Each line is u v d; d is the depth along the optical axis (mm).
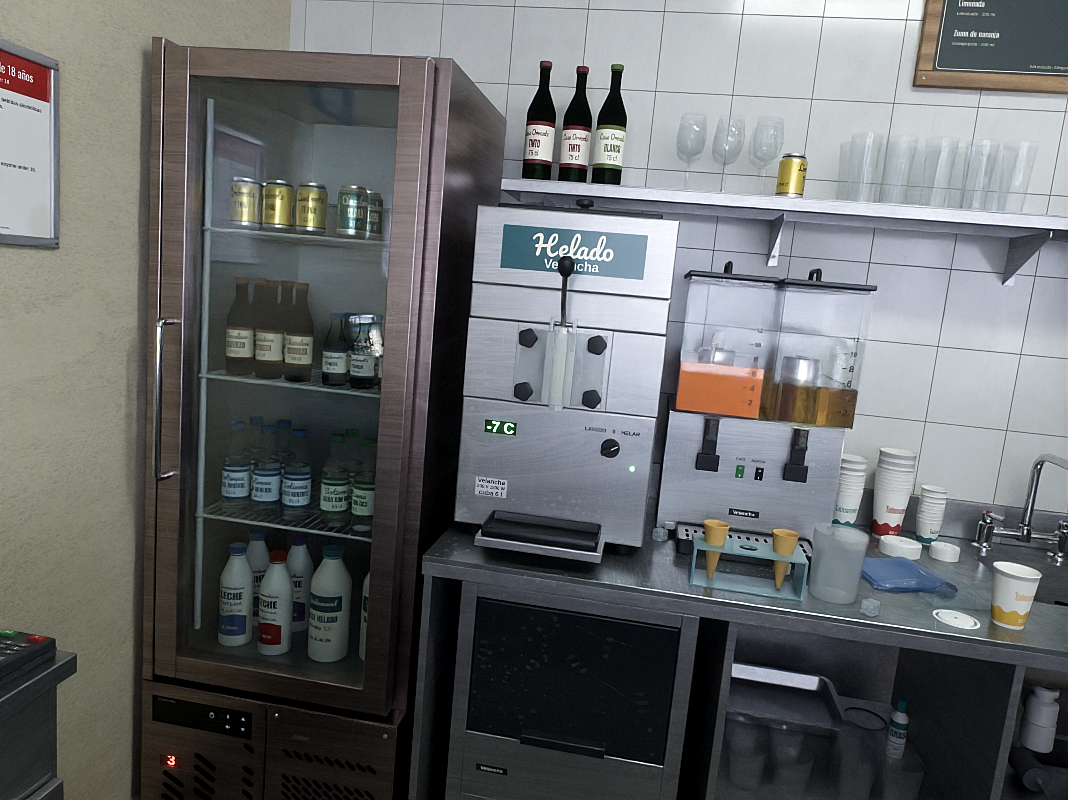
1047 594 1888
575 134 1927
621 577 1540
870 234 1987
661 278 1556
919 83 1899
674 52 2008
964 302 1971
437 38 2105
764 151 2003
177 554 1714
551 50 2059
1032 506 1935
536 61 2070
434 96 1549
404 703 1740
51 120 1371
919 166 1947
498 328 1626
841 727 1822
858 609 1485
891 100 1937
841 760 1757
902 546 1822
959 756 1600
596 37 2036
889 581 1635
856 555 1814
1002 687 1455
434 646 1671
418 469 1660
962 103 1912
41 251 1393
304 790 1783
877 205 1747
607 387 1604
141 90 1603
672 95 2023
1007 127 1902
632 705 1602
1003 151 1910
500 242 1601
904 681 1954
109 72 1509
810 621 1447
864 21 1924
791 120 1983
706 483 1820
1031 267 1934
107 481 1635
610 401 1606
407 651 1721
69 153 1432
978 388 1992
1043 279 1933
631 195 1834
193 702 1762
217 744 1762
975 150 1921
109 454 1631
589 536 1611
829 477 1771
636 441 1608
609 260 1568
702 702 1790
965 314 1974
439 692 1768
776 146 1997
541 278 1596
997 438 2001
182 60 1560
